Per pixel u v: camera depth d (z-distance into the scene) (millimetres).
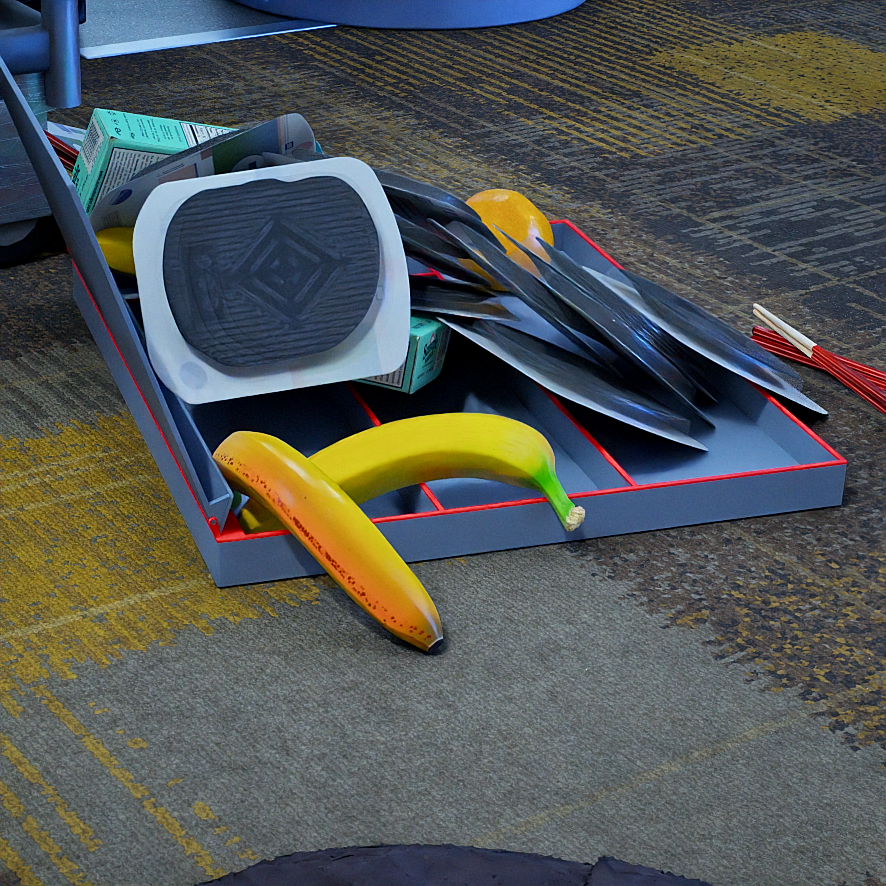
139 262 1302
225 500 1159
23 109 1180
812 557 1237
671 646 1139
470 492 1284
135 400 1360
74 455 1324
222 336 1276
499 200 1559
